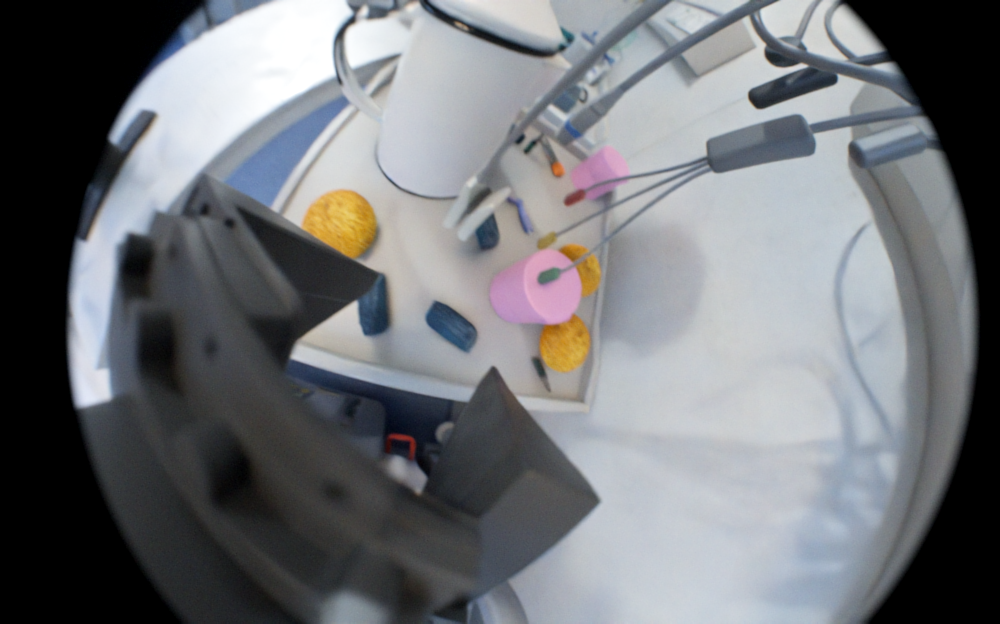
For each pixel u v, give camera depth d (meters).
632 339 0.347
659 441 0.253
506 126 0.157
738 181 0.213
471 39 0.066
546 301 0.191
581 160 0.341
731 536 0.121
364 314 0.166
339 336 0.168
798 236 0.140
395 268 0.197
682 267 0.293
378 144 0.175
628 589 0.173
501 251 0.256
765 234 0.180
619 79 0.562
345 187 0.166
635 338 0.343
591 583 0.219
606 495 0.285
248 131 0.083
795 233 0.143
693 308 0.266
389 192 0.191
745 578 0.078
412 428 1.040
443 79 0.092
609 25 0.645
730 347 0.208
